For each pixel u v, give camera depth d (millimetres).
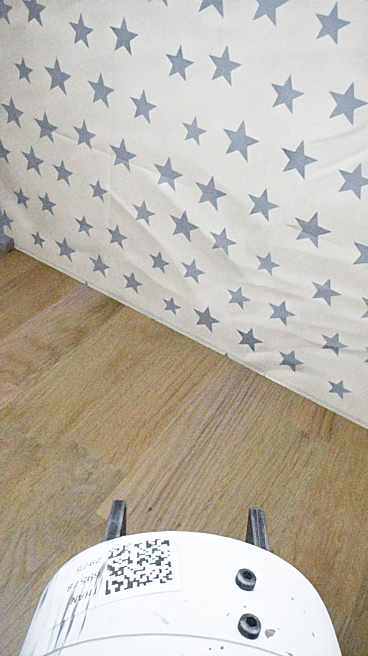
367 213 466
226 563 120
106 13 500
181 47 477
